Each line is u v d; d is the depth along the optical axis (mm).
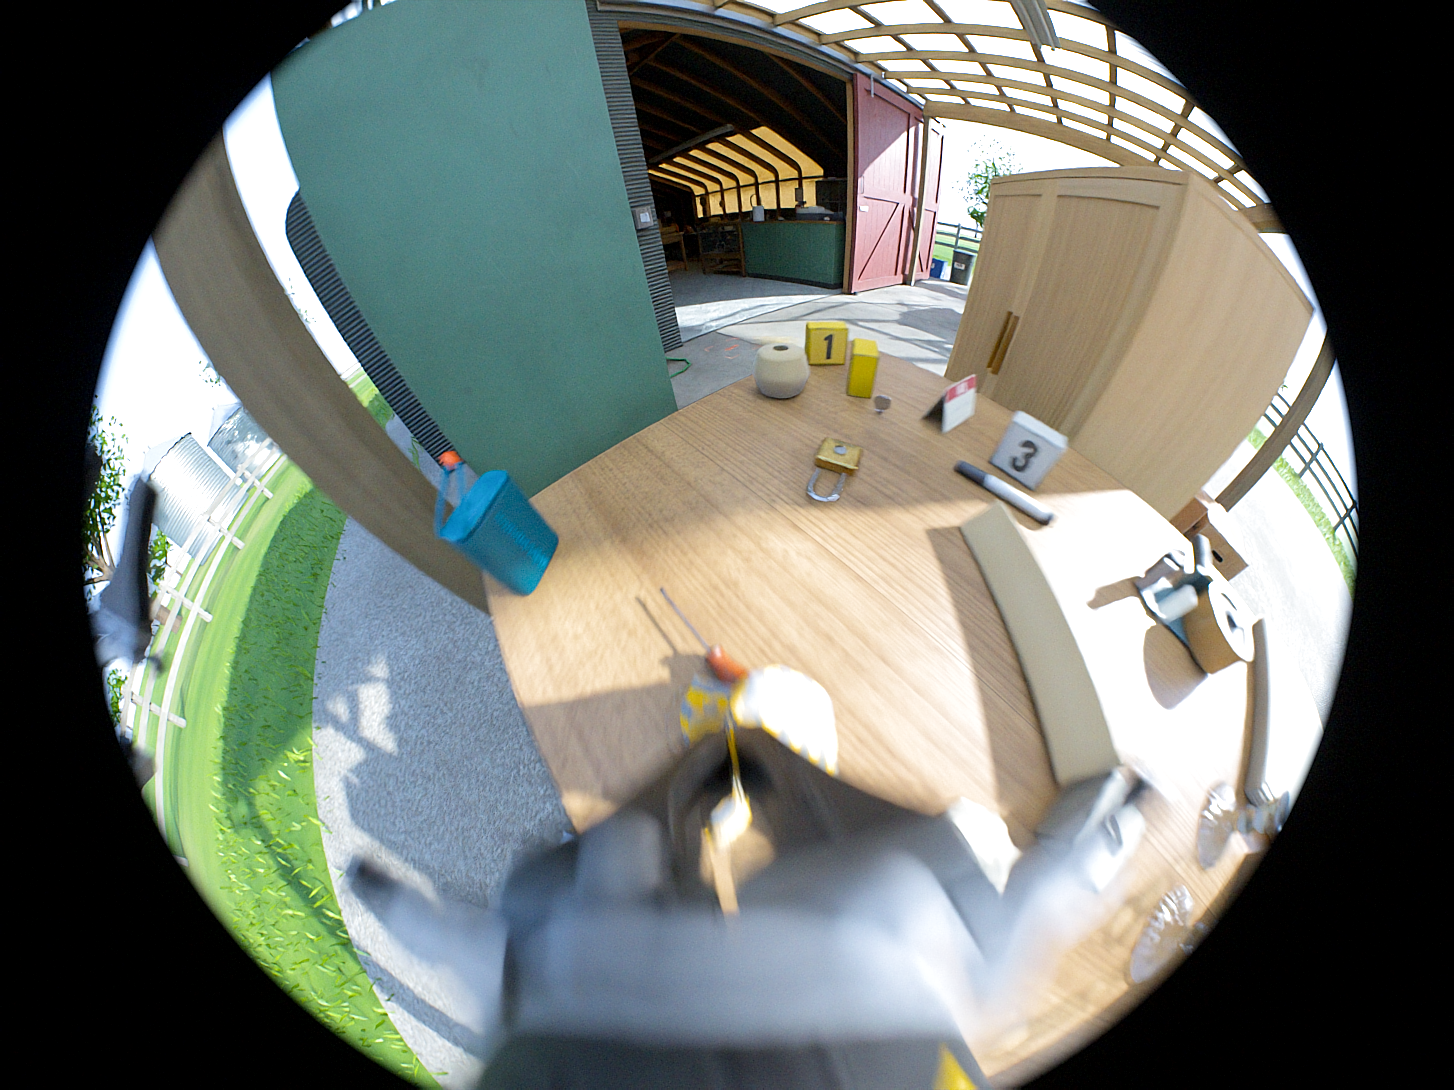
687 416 438
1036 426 253
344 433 211
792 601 252
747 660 227
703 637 242
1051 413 434
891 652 213
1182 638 124
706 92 2022
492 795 675
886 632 223
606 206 347
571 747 195
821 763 68
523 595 285
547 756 190
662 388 650
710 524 312
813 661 220
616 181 325
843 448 331
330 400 188
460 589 432
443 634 1059
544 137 222
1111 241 179
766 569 273
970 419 374
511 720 838
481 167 207
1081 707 126
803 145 2992
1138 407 254
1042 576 187
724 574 276
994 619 210
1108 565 206
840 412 405
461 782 691
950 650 204
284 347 118
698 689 197
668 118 2597
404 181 156
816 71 1370
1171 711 99
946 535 267
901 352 2091
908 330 2407
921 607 230
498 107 155
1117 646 159
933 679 194
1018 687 172
